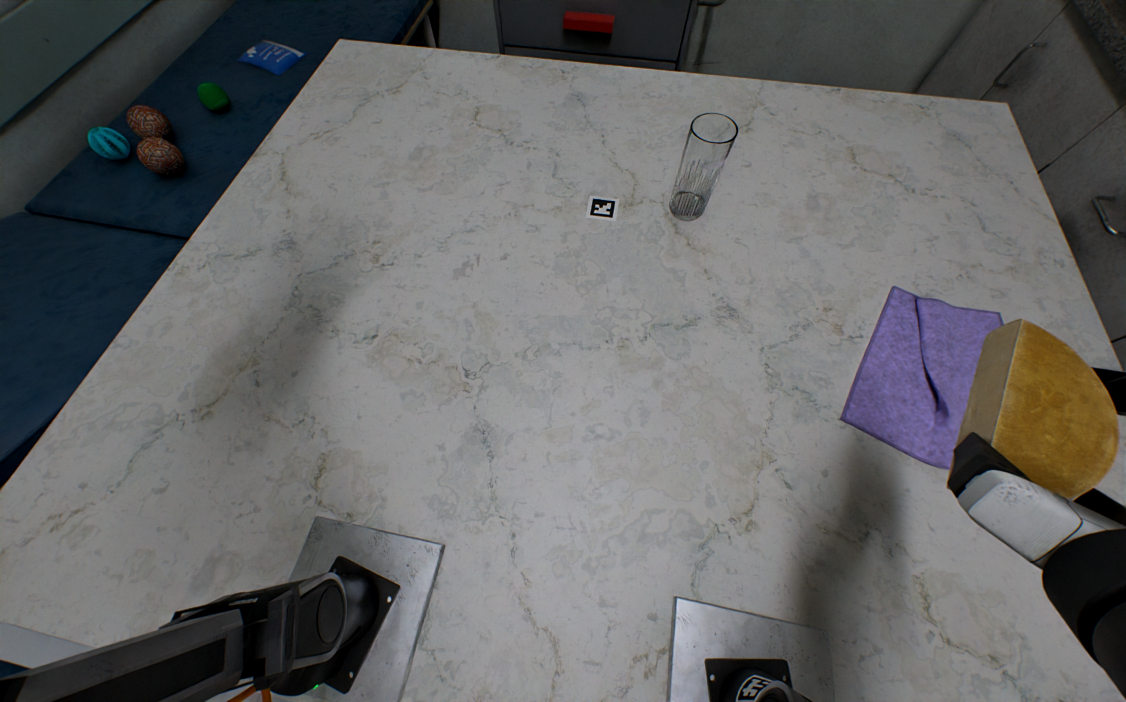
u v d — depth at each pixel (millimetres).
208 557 467
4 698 144
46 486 505
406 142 769
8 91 918
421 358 572
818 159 728
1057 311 585
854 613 432
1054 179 919
